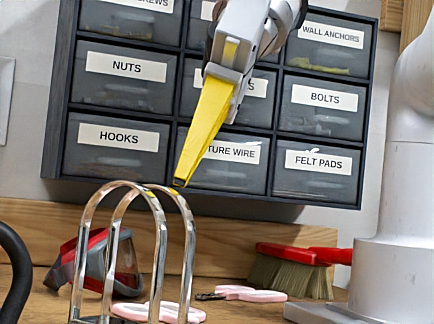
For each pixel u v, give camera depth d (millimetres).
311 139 998
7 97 1021
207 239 1080
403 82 701
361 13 1218
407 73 680
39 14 1042
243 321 731
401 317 673
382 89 1230
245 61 647
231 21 632
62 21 992
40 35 1042
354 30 1021
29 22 1037
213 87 649
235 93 662
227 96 647
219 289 911
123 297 806
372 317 690
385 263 686
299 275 964
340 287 1200
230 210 1137
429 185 697
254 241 1105
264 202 1156
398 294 677
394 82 731
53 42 1048
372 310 691
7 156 1026
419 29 1170
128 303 717
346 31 1017
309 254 946
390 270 682
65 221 1011
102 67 902
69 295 781
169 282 977
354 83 1034
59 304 719
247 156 966
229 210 1136
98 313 692
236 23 631
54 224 1006
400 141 714
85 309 706
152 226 1053
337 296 1013
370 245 702
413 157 703
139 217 1046
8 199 986
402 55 713
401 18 1222
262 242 1069
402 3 1221
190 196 1115
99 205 1059
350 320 693
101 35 903
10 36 1028
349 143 1017
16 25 1031
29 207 995
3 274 889
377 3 1228
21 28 1034
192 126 636
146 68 921
